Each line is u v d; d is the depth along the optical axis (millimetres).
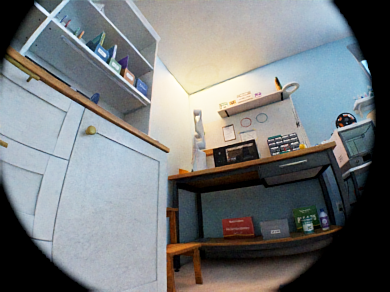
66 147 492
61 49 832
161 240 739
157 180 863
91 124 600
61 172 456
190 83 2825
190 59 2411
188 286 913
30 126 418
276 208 1655
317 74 2045
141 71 1481
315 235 1011
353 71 1798
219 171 1455
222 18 1909
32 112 431
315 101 1921
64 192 446
